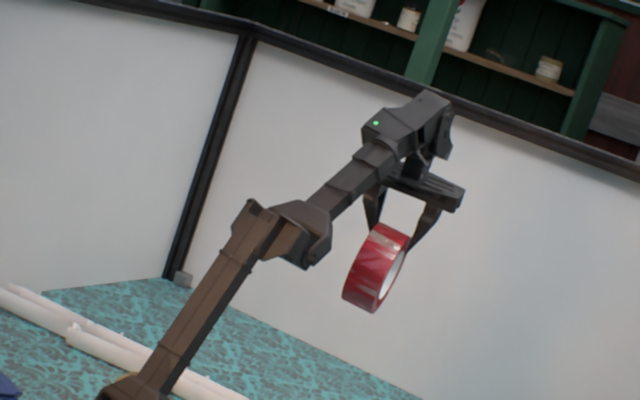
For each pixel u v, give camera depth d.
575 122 4.301
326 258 2.597
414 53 2.588
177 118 2.560
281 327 2.643
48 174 2.263
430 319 2.499
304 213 1.620
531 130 2.376
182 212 2.711
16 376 1.945
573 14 4.482
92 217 2.431
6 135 2.125
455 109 2.441
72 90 2.233
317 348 2.710
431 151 1.764
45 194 2.277
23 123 2.152
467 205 2.464
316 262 1.589
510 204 2.426
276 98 2.644
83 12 2.180
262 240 1.540
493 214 2.441
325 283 2.598
